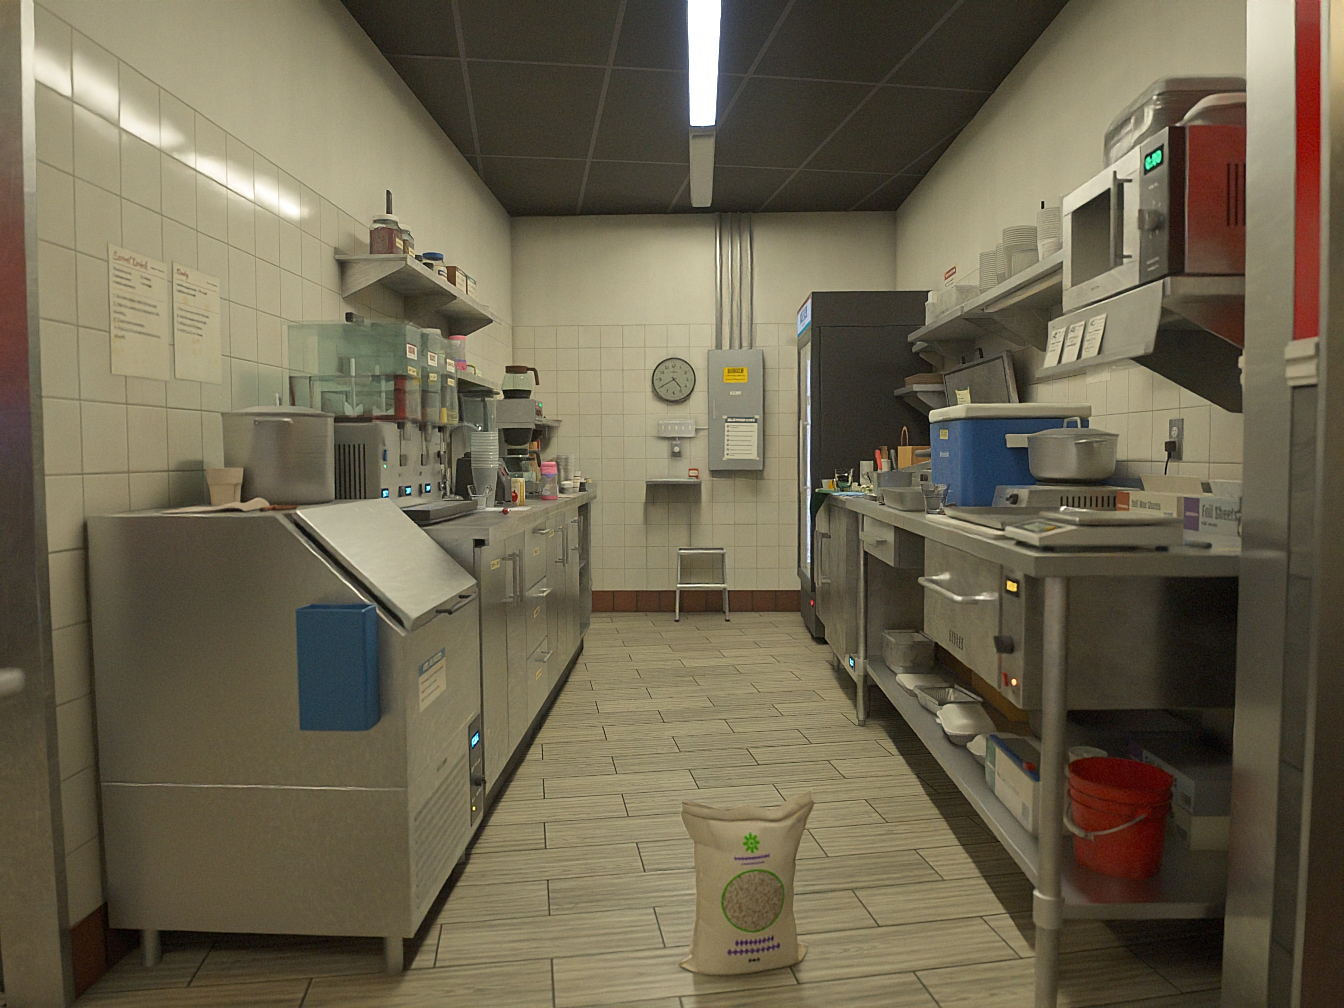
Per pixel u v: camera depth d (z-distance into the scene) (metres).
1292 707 1.399
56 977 1.712
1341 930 1.354
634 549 6.159
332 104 3.068
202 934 2.010
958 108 4.176
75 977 1.753
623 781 2.978
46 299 1.698
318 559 1.785
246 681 1.803
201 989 1.797
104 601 1.805
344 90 3.174
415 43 3.472
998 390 3.677
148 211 2.024
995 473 2.735
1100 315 1.961
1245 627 1.521
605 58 3.629
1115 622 1.688
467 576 2.334
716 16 3.119
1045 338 3.390
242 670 1.802
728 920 1.840
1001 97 3.883
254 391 2.527
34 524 1.665
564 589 3.929
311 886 1.821
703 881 1.864
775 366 6.061
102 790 1.826
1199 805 1.821
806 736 3.437
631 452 6.125
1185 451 2.436
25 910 1.706
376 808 1.808
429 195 4.206
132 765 1.821
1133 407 2.732
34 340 1.663
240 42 2.434
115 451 1.909
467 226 4.912
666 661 4.703
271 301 2.629
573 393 6.117
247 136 2.479
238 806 1.818
